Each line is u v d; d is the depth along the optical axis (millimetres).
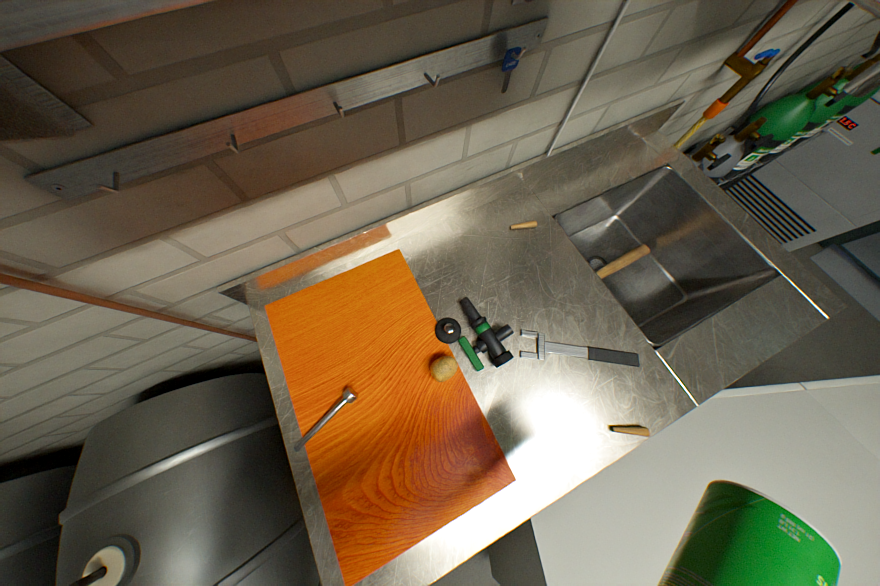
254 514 501
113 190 239
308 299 537
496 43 313
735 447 582
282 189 357
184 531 443
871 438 587
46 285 305
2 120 166
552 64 382
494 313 531
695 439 595
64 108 204
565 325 523
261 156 307
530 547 525
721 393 659
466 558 398
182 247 364
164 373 653
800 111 828
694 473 553
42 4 57
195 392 565
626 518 509
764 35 571
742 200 1471
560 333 518
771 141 896
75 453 841
